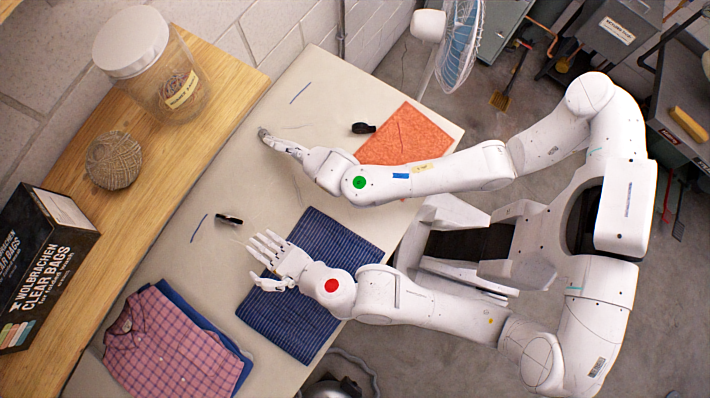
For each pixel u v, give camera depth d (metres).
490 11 1.616
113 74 0.320
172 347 0.739
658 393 1.434
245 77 0.489
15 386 0.350
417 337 1.608
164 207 0.434
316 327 0.821
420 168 0.693
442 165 0.686
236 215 0.912
